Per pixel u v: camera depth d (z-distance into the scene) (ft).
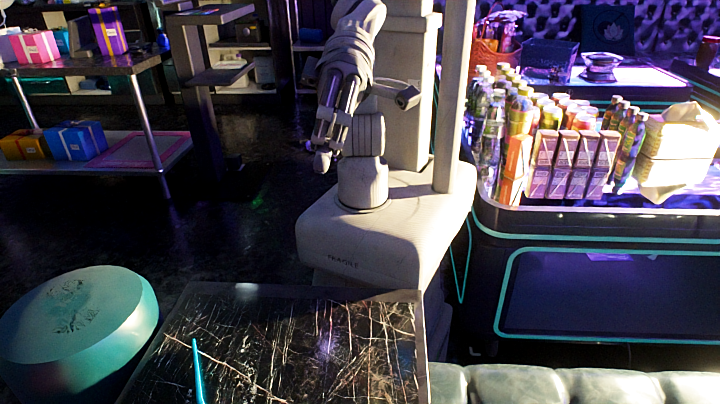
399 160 3.310
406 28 2.763
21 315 2.090
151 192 7.733
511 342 4.633
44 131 7.223
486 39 6.728
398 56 2.905
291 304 2.404
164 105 12.265
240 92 11.880
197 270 5.791
